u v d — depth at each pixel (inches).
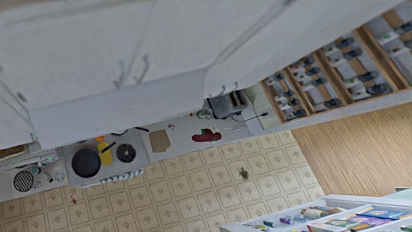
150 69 20.85
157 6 12.42
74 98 23.17
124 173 57.89
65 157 56.54
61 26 12.00
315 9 17.62
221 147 92.65
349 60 34.79
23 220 86.06
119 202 87.26
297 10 17.02
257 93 53.02
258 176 89.06
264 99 51.54
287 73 43.12
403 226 56.00
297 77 41.65
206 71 26.68
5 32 11.40
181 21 14.46
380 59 30.42
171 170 90.37
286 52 26.35
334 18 20.28
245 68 28.43
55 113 25.00
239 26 17.13
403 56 29.39
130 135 57.85
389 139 92.27
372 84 32.87
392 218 60.83
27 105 22.62
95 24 12.56
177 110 27.59
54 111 24.86
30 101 20.94
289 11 16.85
